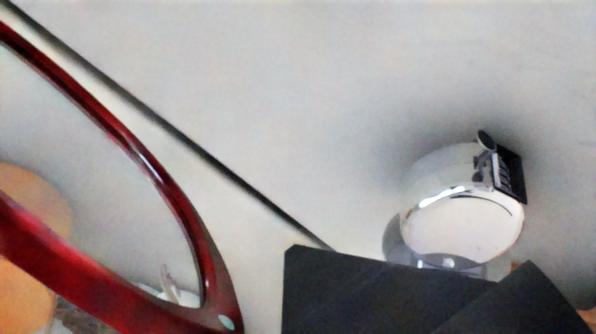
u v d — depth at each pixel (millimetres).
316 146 378
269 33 332
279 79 350
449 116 361
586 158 376
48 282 76
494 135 368
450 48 334
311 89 353
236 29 331
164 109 365
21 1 325
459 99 353
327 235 424
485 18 322
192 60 344
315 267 91
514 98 352
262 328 490
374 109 360
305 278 90
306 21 327
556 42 329
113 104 364
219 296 94
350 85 350
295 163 386
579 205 400
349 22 327
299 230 426
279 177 394
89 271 77
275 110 363
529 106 354
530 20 322
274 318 482
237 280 456
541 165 381
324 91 353
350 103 358
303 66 344
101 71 359
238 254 439
